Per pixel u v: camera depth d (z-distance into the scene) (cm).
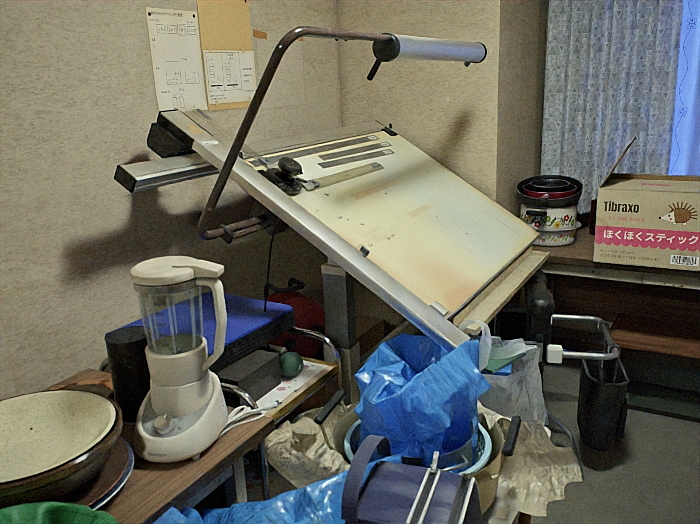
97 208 180.4
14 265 160.6
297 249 270.3
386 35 160.7
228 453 132.9
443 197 241.1
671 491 227.5
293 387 173.3
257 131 238.9
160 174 166.6
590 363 250.6
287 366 175.9
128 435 141.2
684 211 232.3
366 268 161.7
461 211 238.1
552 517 216.9
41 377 170.5
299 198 189.3
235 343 167.9
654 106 279.9
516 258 234.3
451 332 155.7
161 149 179.2
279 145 213.1
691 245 234.3
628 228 242.6
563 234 273.9
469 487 110.8
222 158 173.5
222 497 146.2
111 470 123.7
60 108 167.1
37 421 129.8
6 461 119.3
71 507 108.1
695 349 260.7
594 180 306.8
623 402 229.5
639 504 221.5
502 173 270.0
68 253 173.8
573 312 317.6
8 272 159.4
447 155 270.6
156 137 178.9
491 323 260.1
